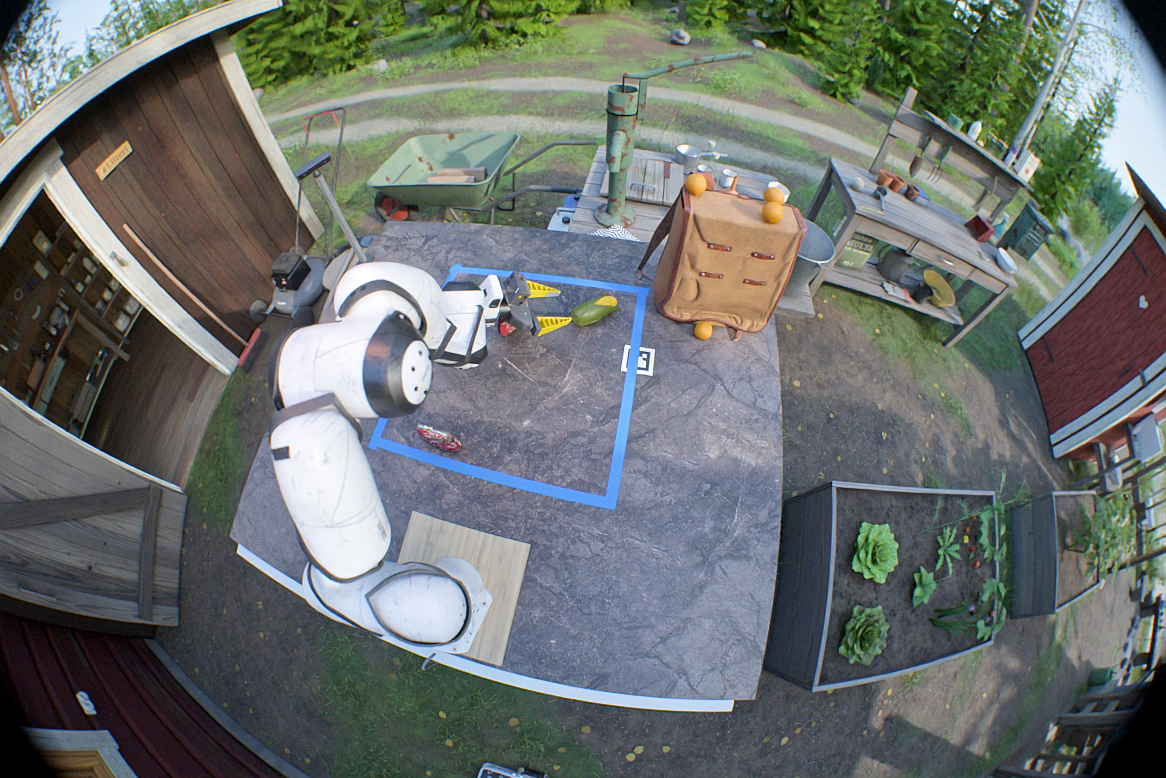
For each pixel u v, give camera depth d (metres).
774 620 1.275
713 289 0.911
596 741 1.058
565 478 0.852
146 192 0.981
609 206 1.594
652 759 0.996
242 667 1.055
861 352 1.948
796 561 1.283
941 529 1.053
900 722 0.849
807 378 1.867
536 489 0.840
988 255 1.344
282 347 0.347
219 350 1.804
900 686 0.976
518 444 0.894
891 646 0.863
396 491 0.833
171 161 1.069
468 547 0.765
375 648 1.236
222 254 1.697
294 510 0.300
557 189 1.756
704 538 0.773
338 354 0.335
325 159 0.847
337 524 0.315
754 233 0.757
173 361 2.028
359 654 1.213
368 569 0.357
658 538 0.779
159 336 2.184
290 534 0.760
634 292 1.117
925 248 1.423
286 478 0.288
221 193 1.530
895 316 2.077
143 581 0.922
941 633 0.828
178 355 2.056
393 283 0.410
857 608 0.934
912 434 1.662
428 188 1.867
